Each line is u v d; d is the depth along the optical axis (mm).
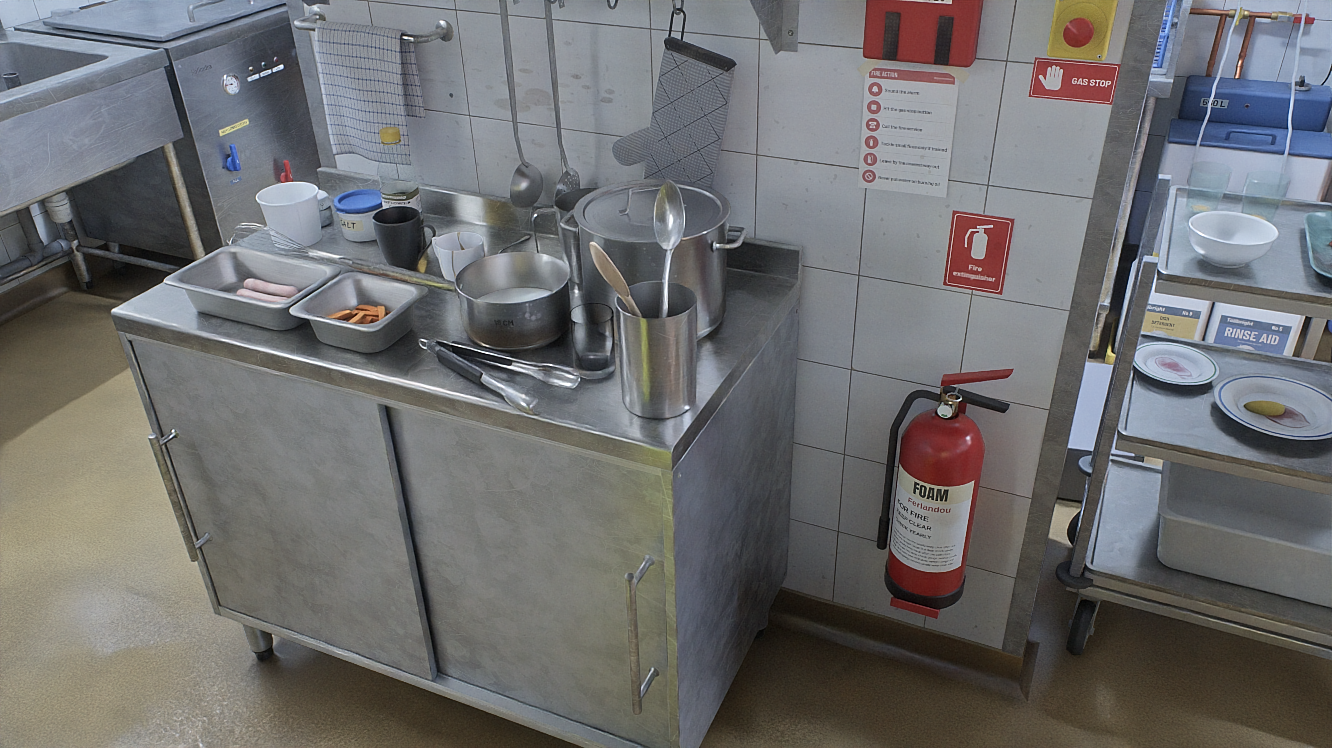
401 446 1784
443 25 2009
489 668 2002
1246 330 3116
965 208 1773
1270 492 2343
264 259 1913
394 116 2058
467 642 1990
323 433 1815
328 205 2166
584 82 1951
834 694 2239
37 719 2238
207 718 2226
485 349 1692
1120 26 1545
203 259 1900
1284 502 2340
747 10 1758
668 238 1551
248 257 1927
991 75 1651
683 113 1821
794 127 1826
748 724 2178
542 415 1577
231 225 3633
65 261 3883
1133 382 2202
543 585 1813
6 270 3606
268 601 2164
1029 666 2291
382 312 1786
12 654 2394
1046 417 1904
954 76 1672
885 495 1995
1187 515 2362
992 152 1710
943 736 2145
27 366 3447
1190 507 2385
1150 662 2299
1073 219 1709
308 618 2133
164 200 3628
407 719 2209
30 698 2286
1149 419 2090
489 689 2037
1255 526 2328
